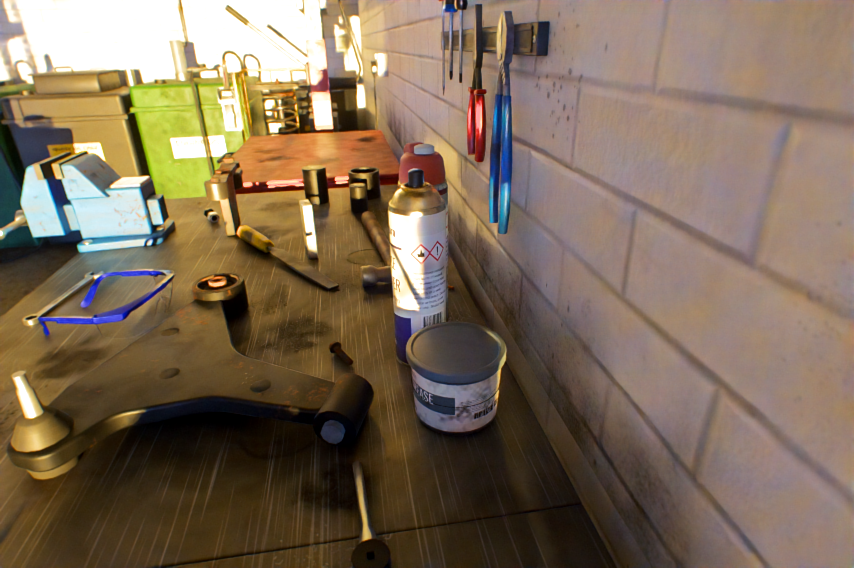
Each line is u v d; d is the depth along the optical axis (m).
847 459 0.222
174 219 1.174
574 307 0.489
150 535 0.415
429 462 0.479
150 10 3.750
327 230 1.079
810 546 0.245
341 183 1.460
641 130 0.354
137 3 3.721
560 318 0.526
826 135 0.219
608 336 0.427
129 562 0.394
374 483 0.458
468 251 0.918
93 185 0.964
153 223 1.043
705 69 0.287
